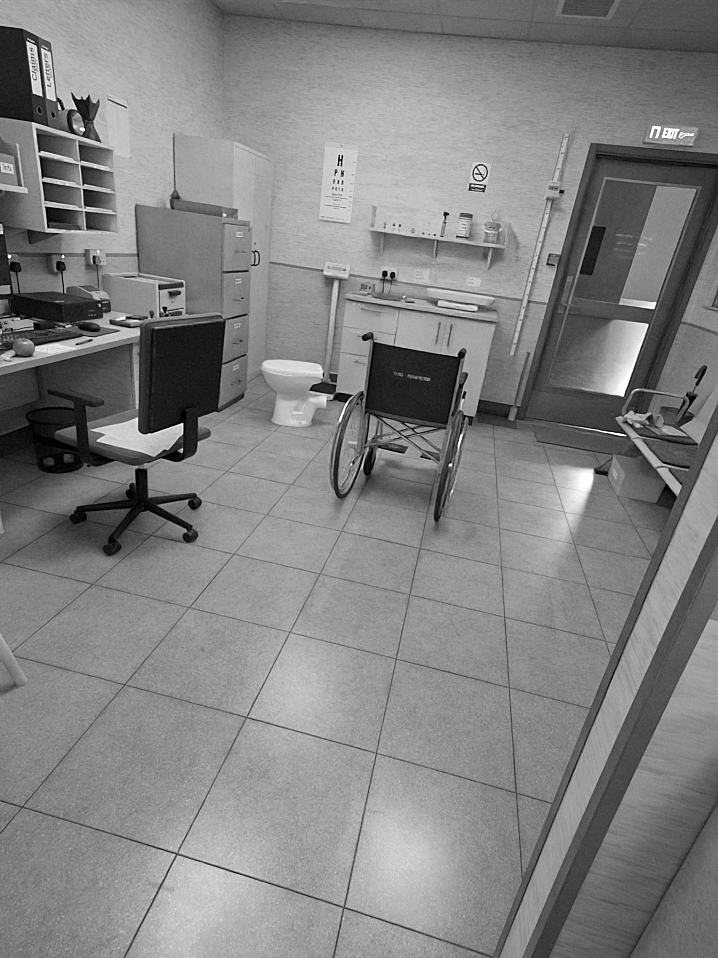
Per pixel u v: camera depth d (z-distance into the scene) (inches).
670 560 25.96
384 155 171.09
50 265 117.18
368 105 166.97
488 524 115.49
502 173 166.42
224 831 51.19
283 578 88.41
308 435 151.34
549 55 153.69
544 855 35.60
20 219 98.68
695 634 23.67
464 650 78.14
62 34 110.55
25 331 93.97
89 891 45.70
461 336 166.43
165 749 58.03
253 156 161.80
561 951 33.68
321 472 129.24
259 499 112.57
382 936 45.33
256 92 171.96
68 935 42.97
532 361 185.01
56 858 47.61
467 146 165.65
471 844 53.05
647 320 176.19
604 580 100.77
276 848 50.40
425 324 167.28
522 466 150.46
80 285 127.92
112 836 49.68
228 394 161.14
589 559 107.27
